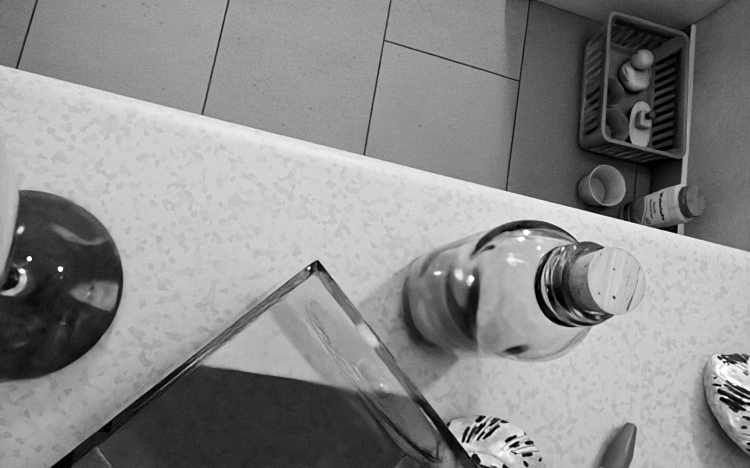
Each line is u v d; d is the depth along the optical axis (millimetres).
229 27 1153
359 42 1224
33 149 201
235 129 223
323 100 1184
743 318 272
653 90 1386
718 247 278
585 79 1341
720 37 1268
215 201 215
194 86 1119
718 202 1181
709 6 1284
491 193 249
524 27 1340
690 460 253
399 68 1240
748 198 1115
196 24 1136
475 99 1279
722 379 252
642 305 258
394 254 231
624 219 1315
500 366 236
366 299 225
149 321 203
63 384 193
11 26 1046
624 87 1388
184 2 1136
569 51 1364
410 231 234
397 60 1241
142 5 1114
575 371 245
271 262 217
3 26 1043
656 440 250
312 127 1170
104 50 1083
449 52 1278
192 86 1118
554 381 241
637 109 1350
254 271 215
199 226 212
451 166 1240
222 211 215
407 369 225
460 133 1257
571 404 242
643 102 1355
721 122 1217
